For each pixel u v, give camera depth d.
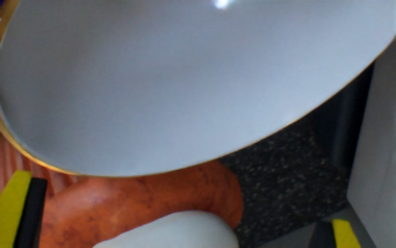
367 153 0.297
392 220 0.294
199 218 0.238
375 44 0.211
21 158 0.248
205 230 0.237
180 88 0.224
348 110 0.302
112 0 0.222
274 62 0.225
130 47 0.223
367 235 0.483
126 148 0.209
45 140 0.190
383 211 0.299
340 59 0.217
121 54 0.222
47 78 0.203
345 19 0.217
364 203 0.317
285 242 0.482
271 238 0.423
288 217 0.412
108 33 0.221
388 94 0.263
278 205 0.397
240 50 0.227
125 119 0.214
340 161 0.330
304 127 0.350
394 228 0.295
